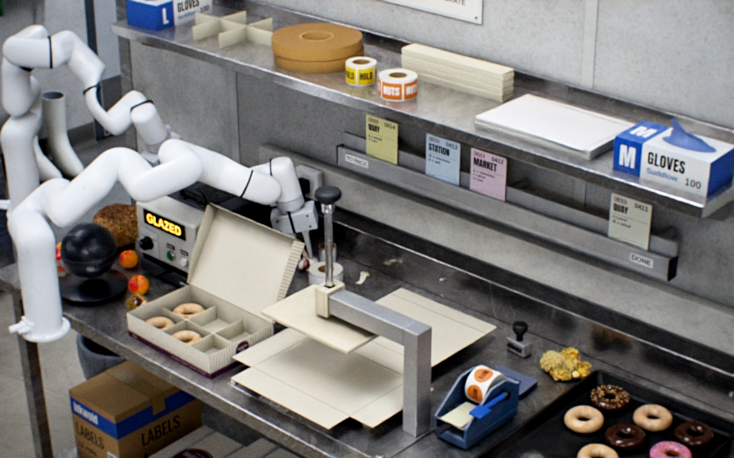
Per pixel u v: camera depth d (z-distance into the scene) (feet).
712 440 9.640
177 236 11.657
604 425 9.962
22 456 14.635
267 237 11.158
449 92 10.568
